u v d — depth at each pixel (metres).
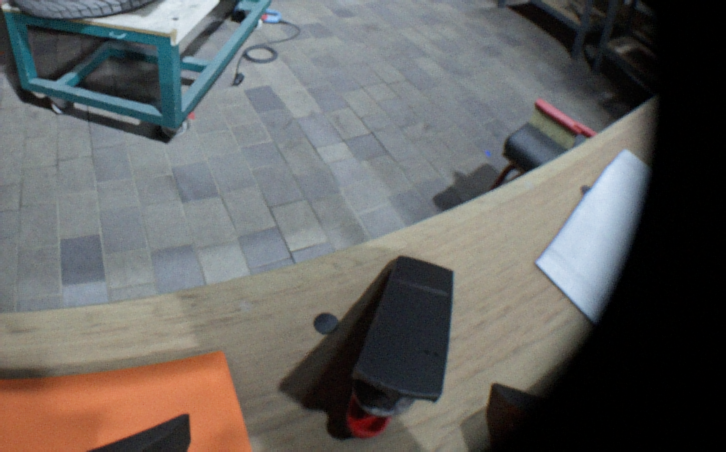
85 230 1.333
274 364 0.212
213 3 1.558
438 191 1.244
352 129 1.579
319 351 0.213
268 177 1.438
